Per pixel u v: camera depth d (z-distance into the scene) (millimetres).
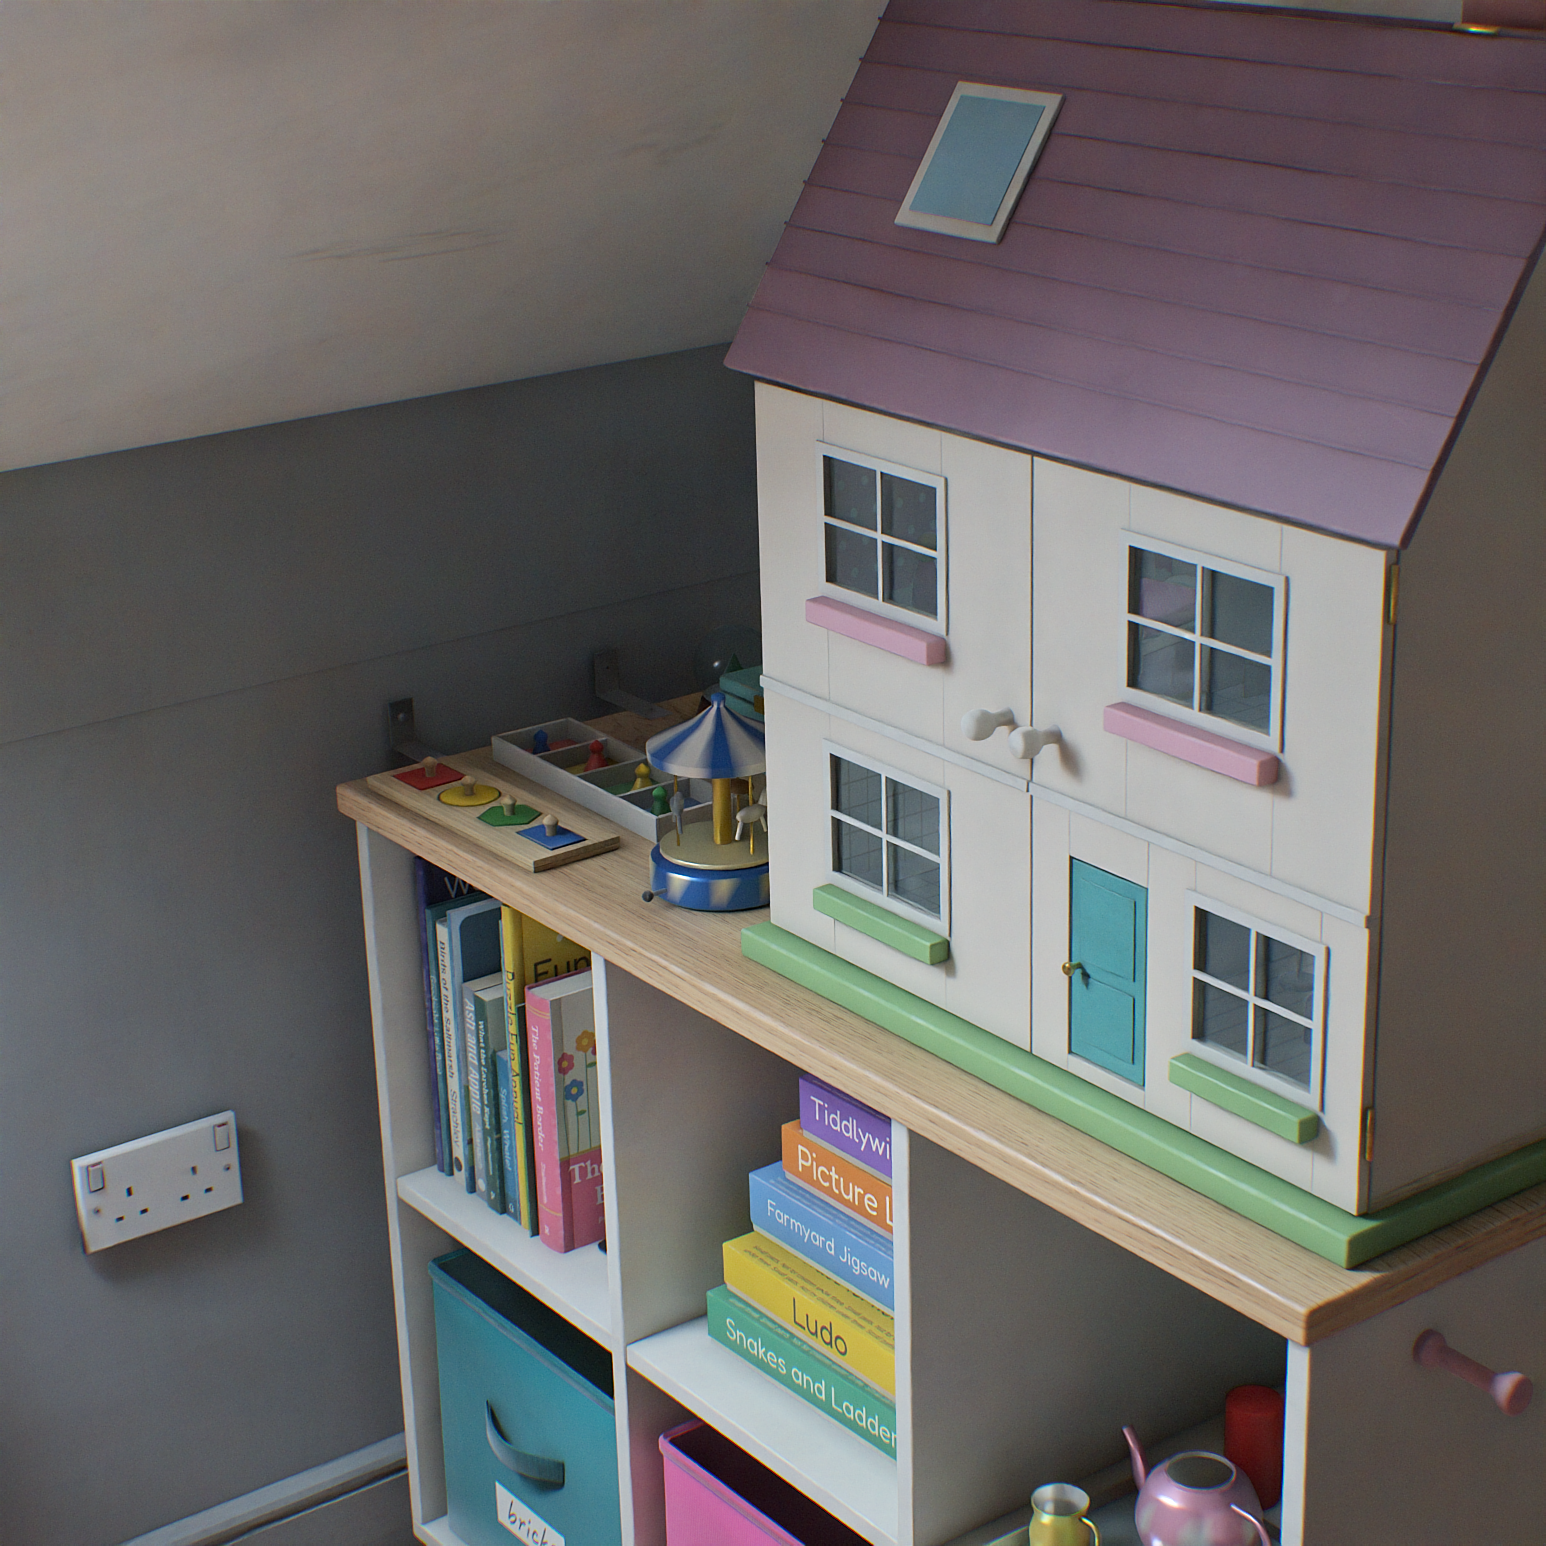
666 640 2732
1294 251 1667
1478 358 1550
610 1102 2265
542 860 2297
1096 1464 2154
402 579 2543
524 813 2385
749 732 2204
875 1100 1952
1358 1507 1745
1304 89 1703
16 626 2345
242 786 2508
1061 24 1872
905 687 1938
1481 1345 1776
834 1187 2245
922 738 1934
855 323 1917
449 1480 2697
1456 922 1689
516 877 2290
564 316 2466
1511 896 1713
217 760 2487
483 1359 2587
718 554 2736
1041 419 1766
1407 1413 1749
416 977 2567
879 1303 2207
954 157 1895
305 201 2074
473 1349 2598
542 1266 2456
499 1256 2480
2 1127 2458
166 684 2436
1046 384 1773
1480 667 1643
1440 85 1631
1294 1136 1708
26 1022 2446
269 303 2209
